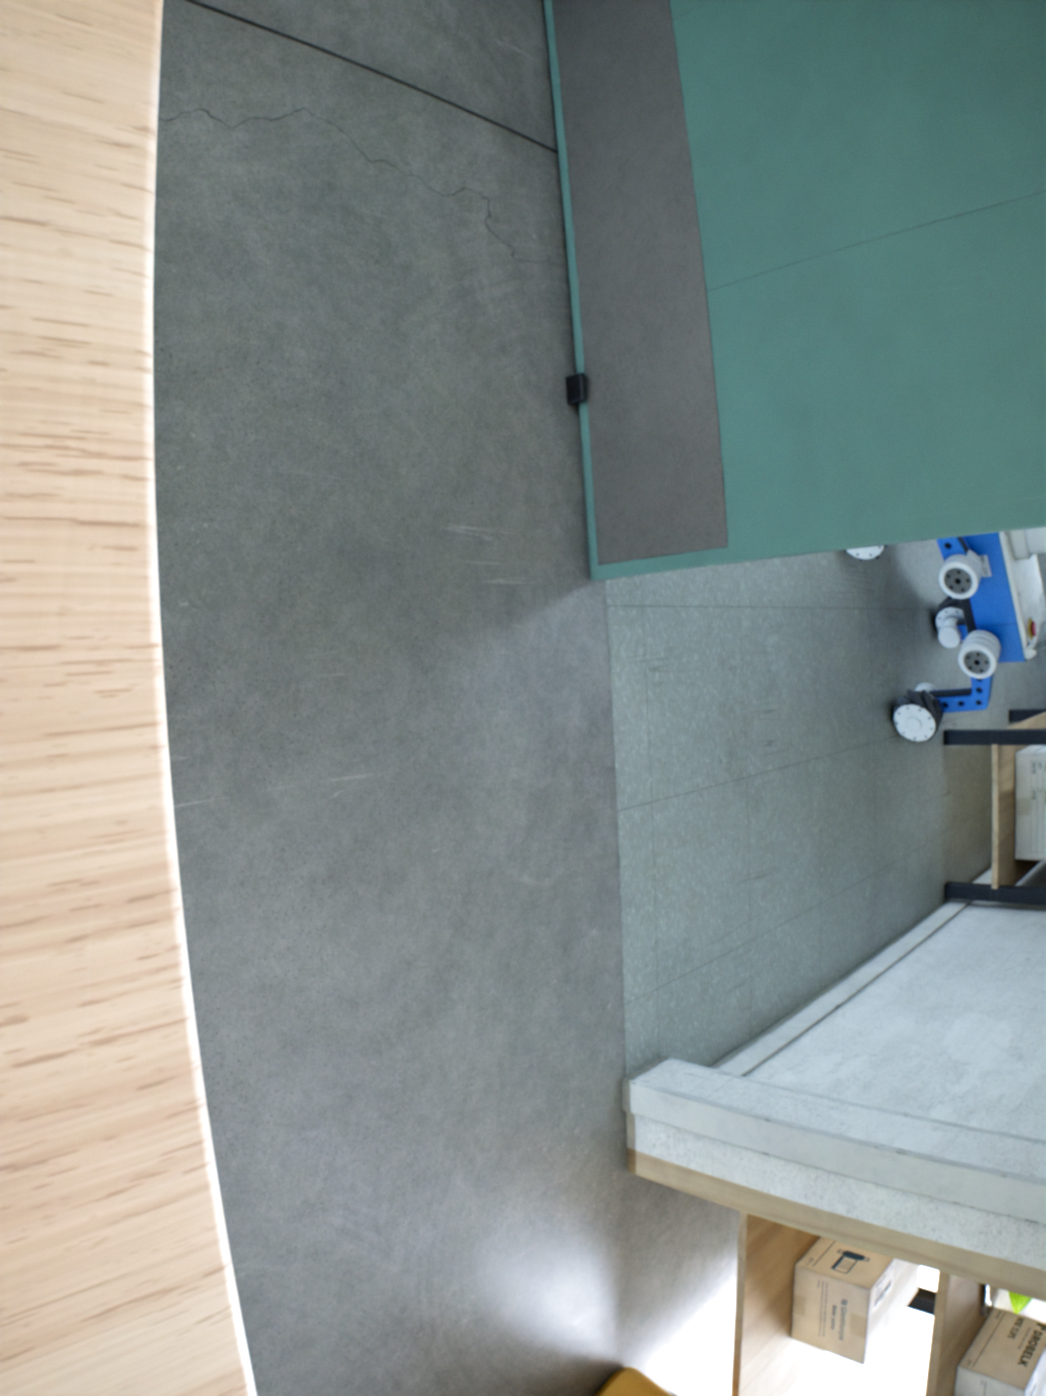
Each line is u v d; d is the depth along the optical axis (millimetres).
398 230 1163
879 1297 1483
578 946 1376
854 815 2042
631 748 1468
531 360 1331
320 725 1074
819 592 1933
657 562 1299
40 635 153
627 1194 1460
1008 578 1902
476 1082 1229
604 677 1426
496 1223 1250
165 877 168
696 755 1594
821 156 1060
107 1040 158
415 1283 1144
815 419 1109
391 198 1155
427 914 1178
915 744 2314
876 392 1047
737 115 1139
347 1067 1085
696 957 1591
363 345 1123
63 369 155
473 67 1263
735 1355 1449
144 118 164
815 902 1906
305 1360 1017
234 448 1001
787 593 1833
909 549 2317
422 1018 1167
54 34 150
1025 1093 1340
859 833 2062
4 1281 140
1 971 146
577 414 1398
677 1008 1552
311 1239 1036
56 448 155
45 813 153
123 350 163
